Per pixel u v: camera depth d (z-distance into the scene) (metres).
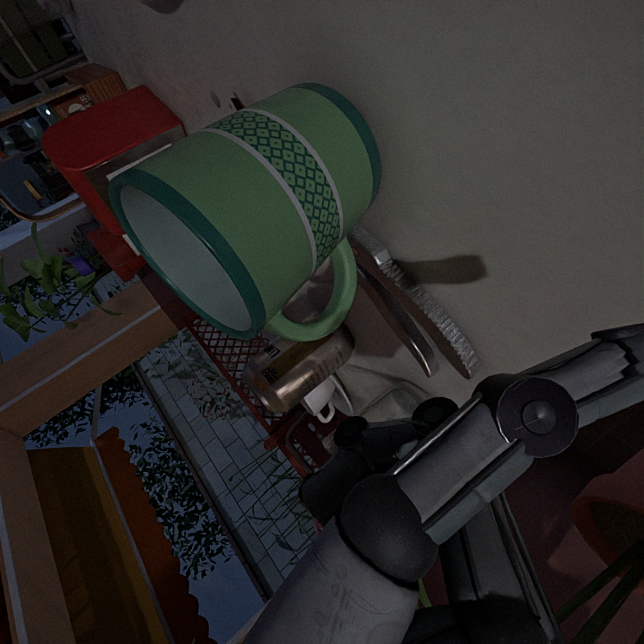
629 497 0.749
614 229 0.122
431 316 0.224
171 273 0.202
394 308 0.255
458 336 0.225
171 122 0.398
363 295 0.305
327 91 0.177
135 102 0.411
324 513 0.120
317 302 0.409
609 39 0.096
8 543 1.531
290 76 0.208
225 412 4.573
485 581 0.076
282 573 3.471
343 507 0.084
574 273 0.143
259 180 0.143
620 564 0.809
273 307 0.162
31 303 1.719
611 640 1.086
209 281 0.210
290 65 0.203
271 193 0.145
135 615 2.043
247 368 0.366
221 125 0.155
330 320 0.212
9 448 1.950
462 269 0.192
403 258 0.228
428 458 0.082
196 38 0.267
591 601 1.144
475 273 0.186
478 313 0.203
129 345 2.231
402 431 0.119
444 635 0.070
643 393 0.077
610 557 0.938
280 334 0.195
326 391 0.535
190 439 4.438
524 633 0.067
